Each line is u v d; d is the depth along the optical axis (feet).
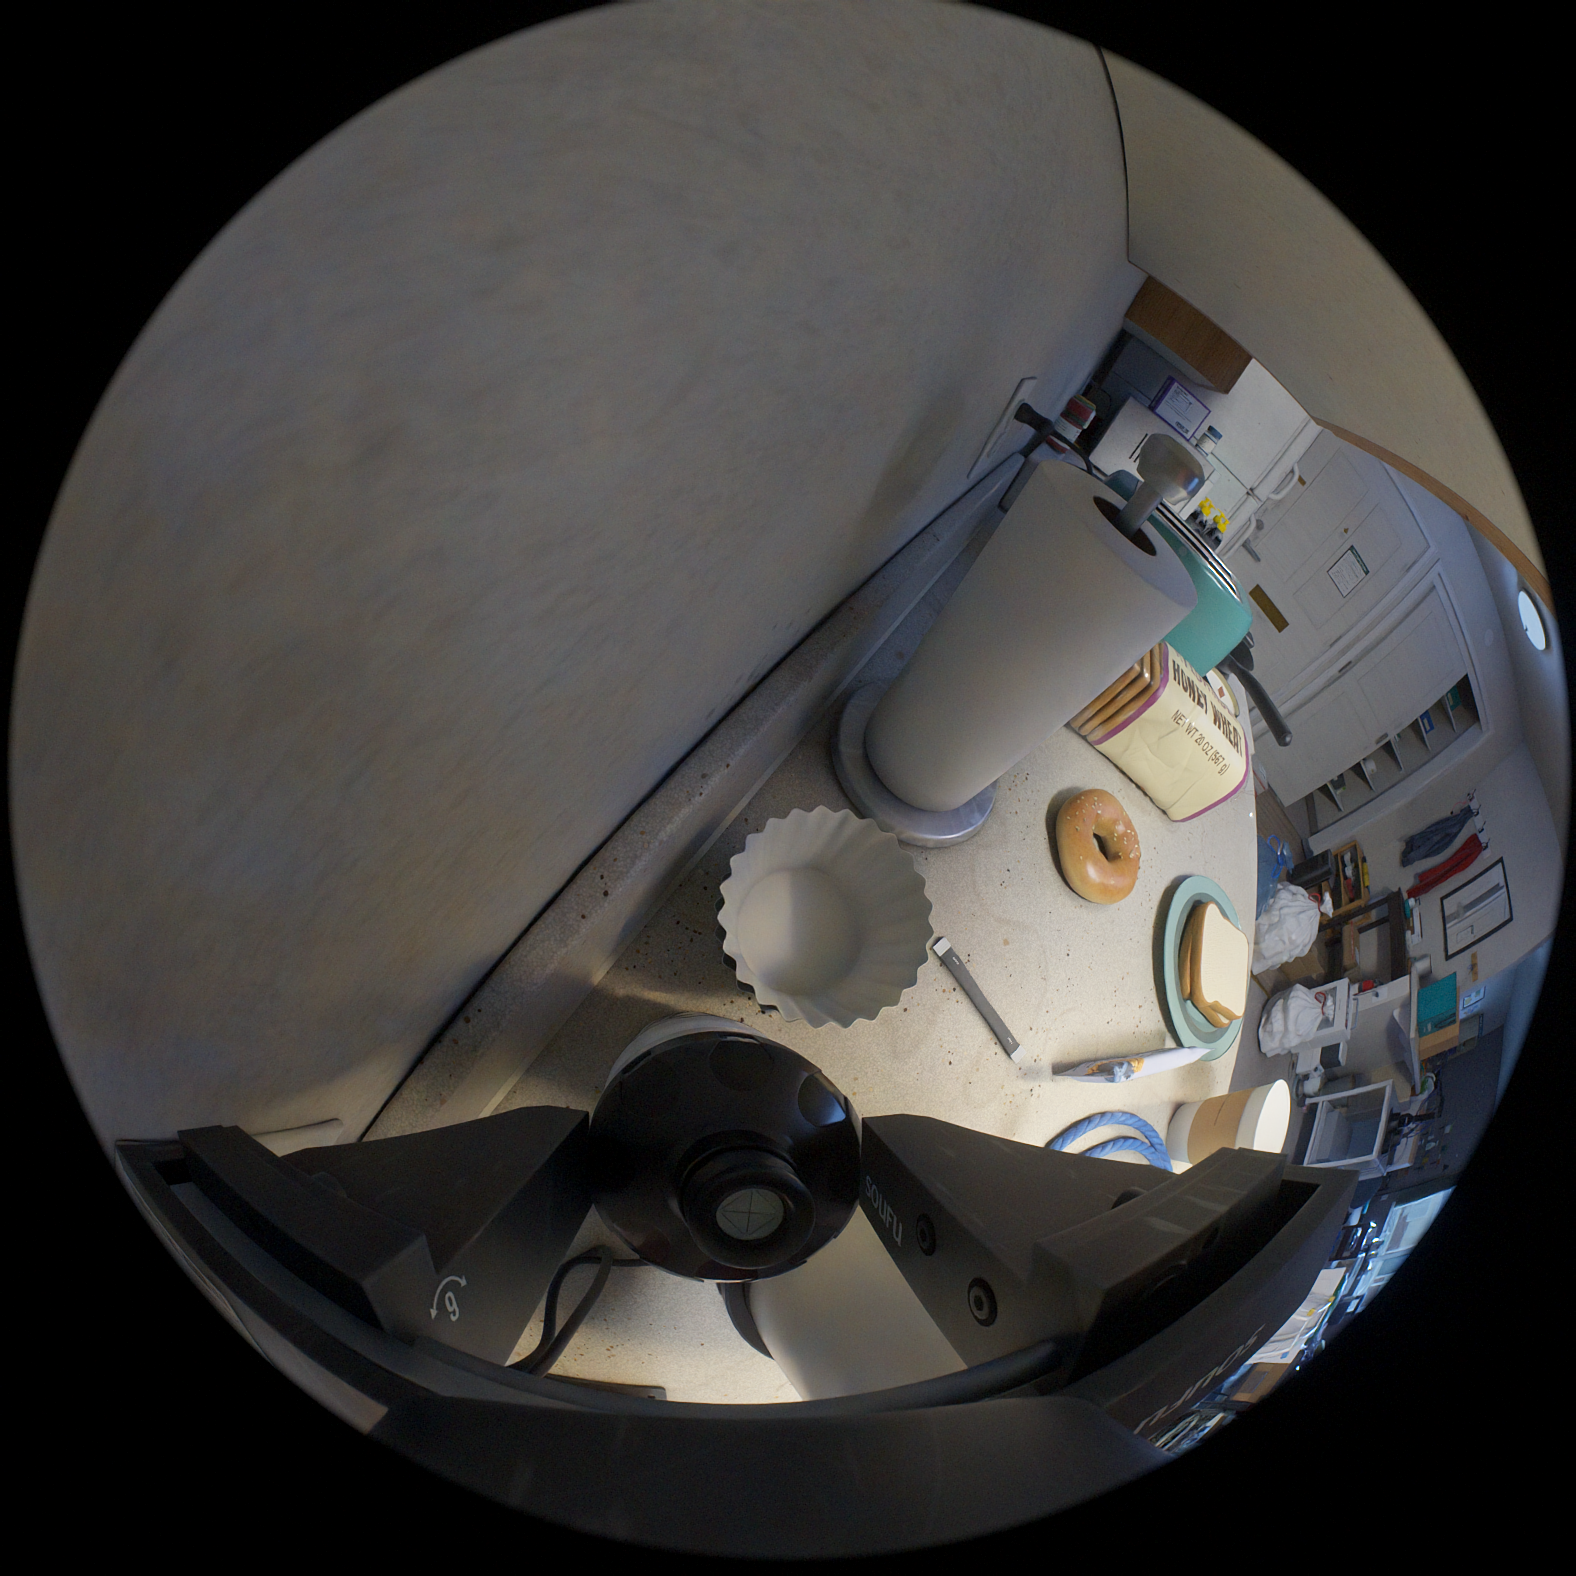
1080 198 0.278
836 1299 0.384
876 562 1.005
